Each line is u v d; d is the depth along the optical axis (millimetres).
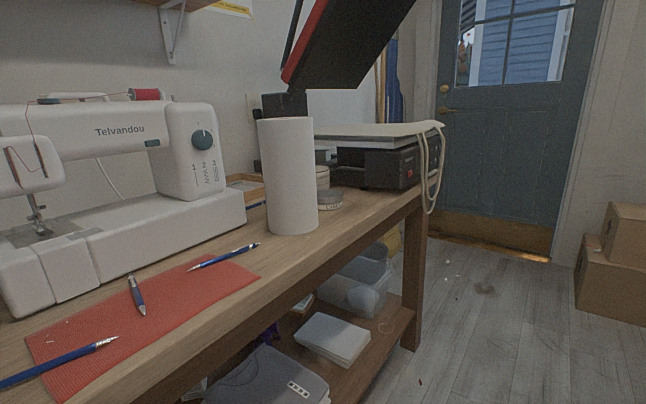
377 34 983
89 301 439
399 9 954
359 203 798
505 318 1500
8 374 321
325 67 935
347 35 882
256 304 455
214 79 1039
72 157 453
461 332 1426
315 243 584
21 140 400
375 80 1874
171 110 539
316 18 789
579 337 1361
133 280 466
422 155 834
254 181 1063
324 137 887
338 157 1036
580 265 1628
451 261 2042
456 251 2170
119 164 849
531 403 1084
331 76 998
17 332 383
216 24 1015
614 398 1086
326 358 1046
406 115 2264
